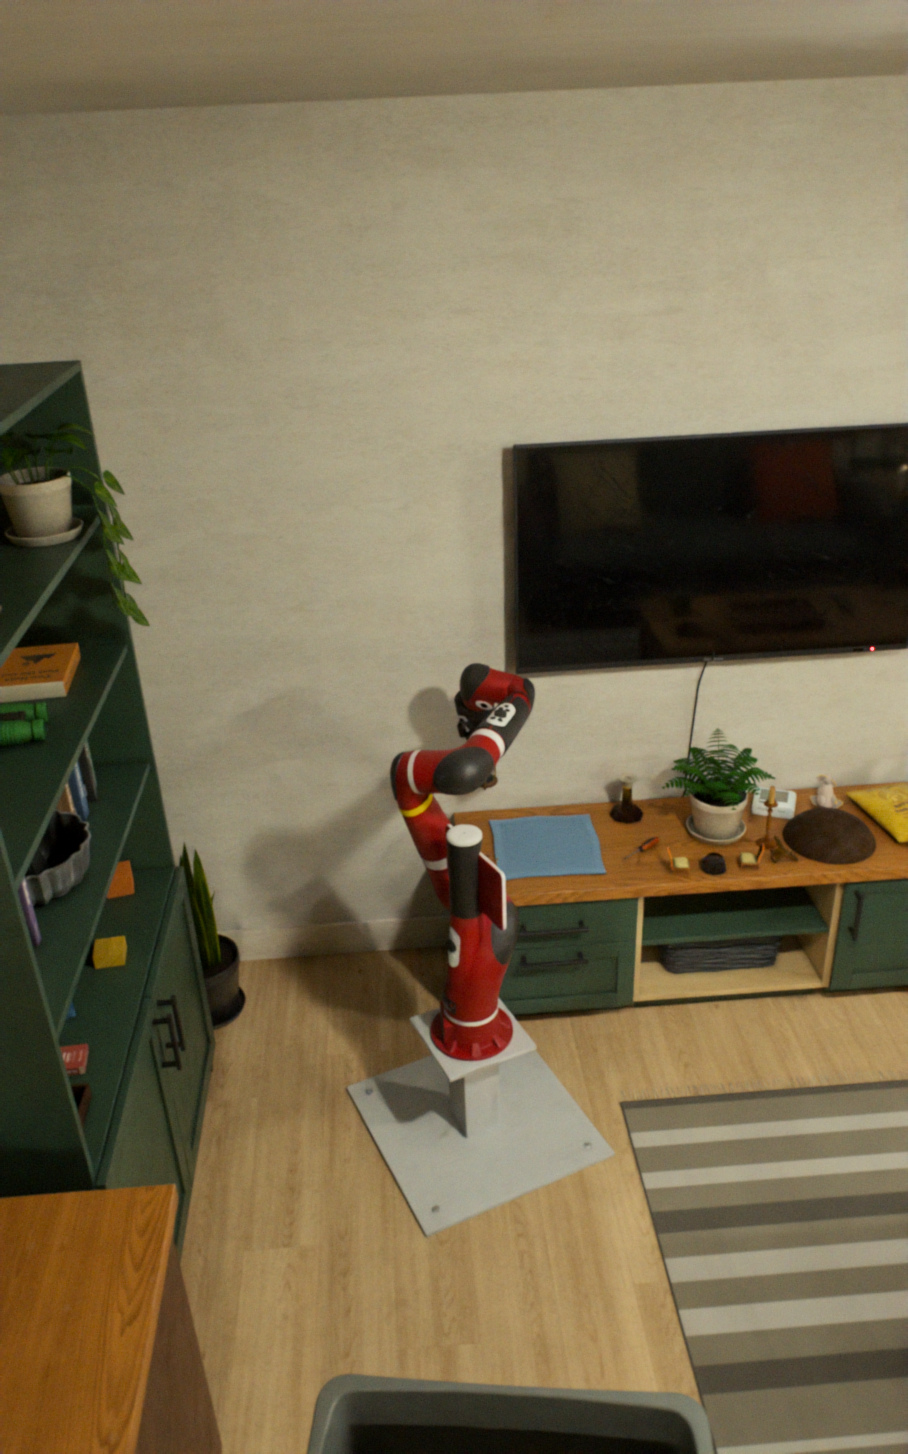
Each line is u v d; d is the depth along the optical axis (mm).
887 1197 2733
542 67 1626
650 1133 2935
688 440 2861
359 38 1037
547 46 1237
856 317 2812
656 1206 2736
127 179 2561
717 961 3333
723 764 3234
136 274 2657
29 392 1993
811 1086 3058
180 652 3121
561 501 2915
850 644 3167
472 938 2653
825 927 3219
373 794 3380
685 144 2603
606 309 2764
